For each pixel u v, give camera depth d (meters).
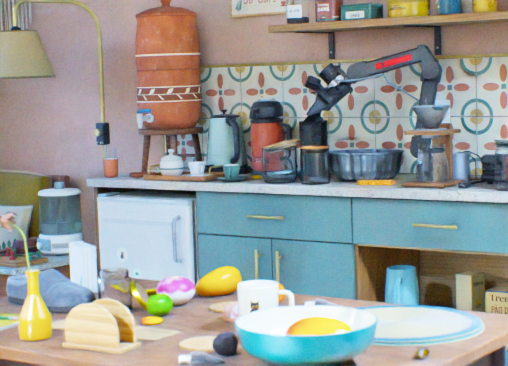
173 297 2.579
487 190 3.553
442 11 3.829
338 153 3.930
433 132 3.656
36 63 4.682
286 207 3.950
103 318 2.188
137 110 4.442
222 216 4.112
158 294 2.493
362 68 3.948
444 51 4.064
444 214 3.609
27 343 2.289
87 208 5.128
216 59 4.641
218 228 4.127
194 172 4.233
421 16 3.827
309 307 2.158
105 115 5.014
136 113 4.911
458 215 3.582
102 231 4.438
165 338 2.292
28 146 5.305
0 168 5.427
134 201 4.329
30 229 5.005
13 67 4.641
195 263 4.245
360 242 3.794
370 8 3.983
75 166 5.146
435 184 3.656
